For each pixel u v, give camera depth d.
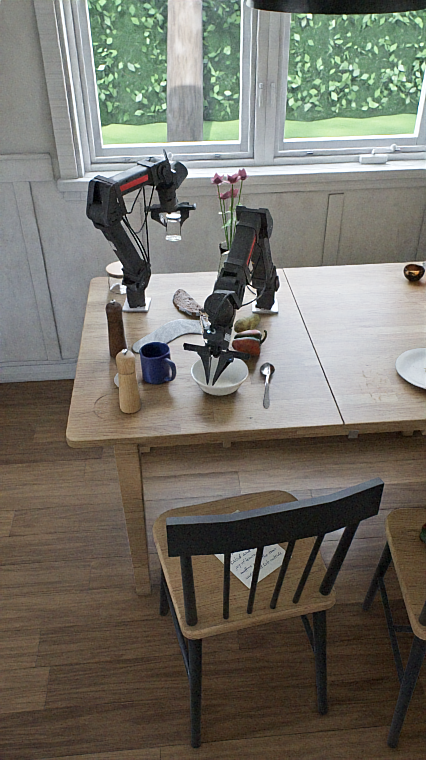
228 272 1.603
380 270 2.288
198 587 1.535
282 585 1.538
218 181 1.857
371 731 1.706
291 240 2.735
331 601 1.503
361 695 1.784
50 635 1.944
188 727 1.718
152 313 2.050
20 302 2.799
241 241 1.637
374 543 2.219
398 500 2.384
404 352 1.812
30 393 2.955
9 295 2.775
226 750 1.670
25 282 2.745
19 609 2.019
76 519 2.322
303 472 2.510
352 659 1.871
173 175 1.947
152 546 2.217
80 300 2.818
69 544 2.228
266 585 1.538
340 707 1.758
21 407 2.869
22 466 2.554
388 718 1.733
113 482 2.475
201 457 2.586
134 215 2.601
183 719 1.735
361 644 1.910
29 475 2.511
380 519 2.308
